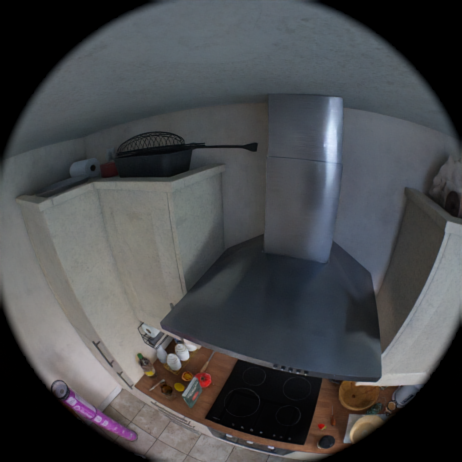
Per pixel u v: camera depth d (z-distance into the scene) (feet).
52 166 3.161
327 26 0.394
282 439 2.367
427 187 1.813
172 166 2.294
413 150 1.744
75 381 3.680
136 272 2.820
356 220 2.407
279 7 0.334
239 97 1.948
